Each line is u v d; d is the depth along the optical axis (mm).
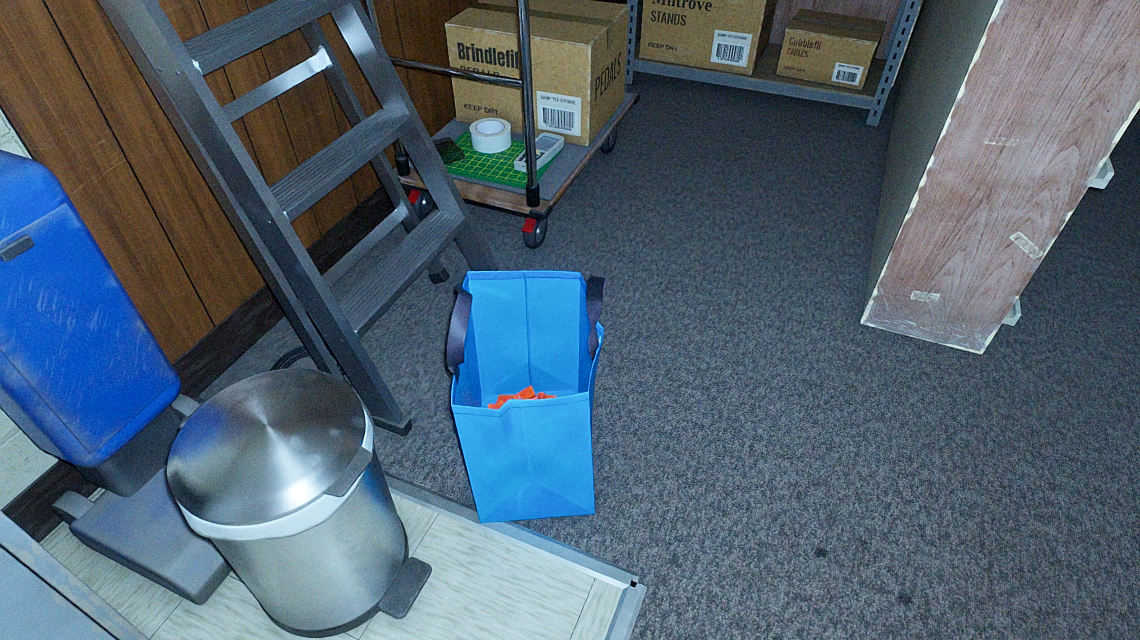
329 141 1558
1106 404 1348
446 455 1270
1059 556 1111
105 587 1086
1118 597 1060
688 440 1291
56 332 875
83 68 1010
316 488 803
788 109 2327
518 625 1036
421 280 1656
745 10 2170
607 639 1017
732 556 1116
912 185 1350
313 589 920
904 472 1234
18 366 842
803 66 2241
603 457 1264
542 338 1278
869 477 1227
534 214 1601
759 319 1541
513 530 1151
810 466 1245
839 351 1464
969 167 1211
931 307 1427
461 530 1155
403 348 1482
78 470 1184
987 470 1236
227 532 792
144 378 1024
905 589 1072
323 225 1619
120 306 951
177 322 1299
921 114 1529
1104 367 1422
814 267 1680
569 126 1797
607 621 1039
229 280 1392
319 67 1289
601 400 1367
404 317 1557
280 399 872
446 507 1185
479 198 1648
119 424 1006
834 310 1562
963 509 1177
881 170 2022
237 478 793
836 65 2190
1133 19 984
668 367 1433
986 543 1129
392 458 1266
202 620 1045
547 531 1152
